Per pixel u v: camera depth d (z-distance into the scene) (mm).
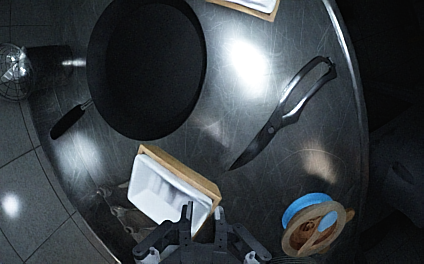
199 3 227
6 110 211
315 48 208
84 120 351
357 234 270
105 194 400
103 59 281
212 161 300
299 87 232
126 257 391
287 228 252
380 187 318
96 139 357
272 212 306
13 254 114
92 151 374
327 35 197
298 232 284
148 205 223
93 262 306
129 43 265
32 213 216
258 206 309
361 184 241
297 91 234
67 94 345
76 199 336
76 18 278
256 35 225
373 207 339
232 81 253
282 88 239
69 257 252
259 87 247
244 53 237
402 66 692
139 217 405
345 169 247
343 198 263
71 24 285
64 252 247
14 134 227
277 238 326
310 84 226
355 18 746
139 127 294
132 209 379
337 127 232
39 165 281
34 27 302
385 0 579
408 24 538
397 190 247
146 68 272
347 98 215
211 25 234
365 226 364
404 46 630
